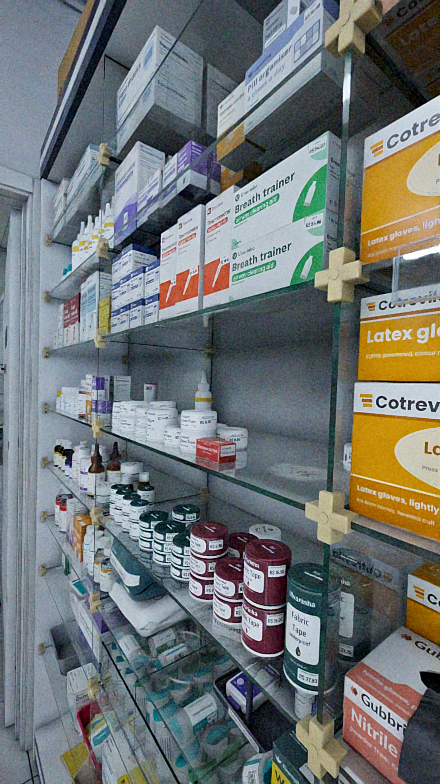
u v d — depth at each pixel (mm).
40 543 1278
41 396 1257
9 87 1210
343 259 278
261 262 386
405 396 259
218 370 940
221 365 930
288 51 357
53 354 1275
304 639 348
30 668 1326
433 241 244
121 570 715
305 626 347
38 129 1269
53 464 1292
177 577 542
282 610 395
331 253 285
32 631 1324
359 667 308
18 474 1350
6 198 1266
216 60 760
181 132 690
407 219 258
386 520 269
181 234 526
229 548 532
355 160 344
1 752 1325
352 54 283
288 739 375
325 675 346
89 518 1016
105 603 841
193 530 503
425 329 252
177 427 577
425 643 340
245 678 573
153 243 744
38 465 1262
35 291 1277
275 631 392
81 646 1307
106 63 775
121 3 651
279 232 365
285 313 455
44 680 1309
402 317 265
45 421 1269
